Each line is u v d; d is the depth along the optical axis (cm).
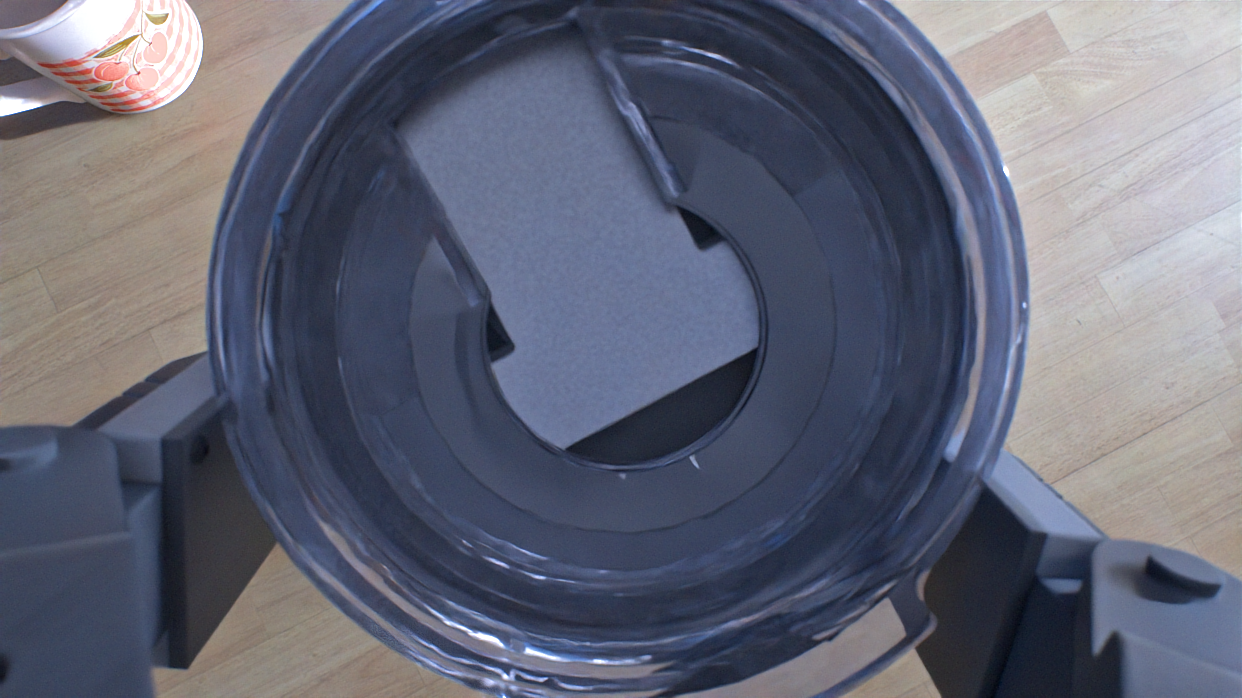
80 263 40.0
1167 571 6.1
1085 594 6.3
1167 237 41.6
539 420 8.2
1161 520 40.0
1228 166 42.0
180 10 38.3
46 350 39.5
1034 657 7.0
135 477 6.5
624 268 8.0
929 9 42.5
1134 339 41.0
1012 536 7.2
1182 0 42.9
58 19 31.4
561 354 8.1
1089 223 41.5
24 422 39.1
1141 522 40.0
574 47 7.5
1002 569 7.3
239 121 40.9
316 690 38.1
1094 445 40.3
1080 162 41.9
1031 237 41.4
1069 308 41.0
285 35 41.5
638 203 7.8
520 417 8.2
